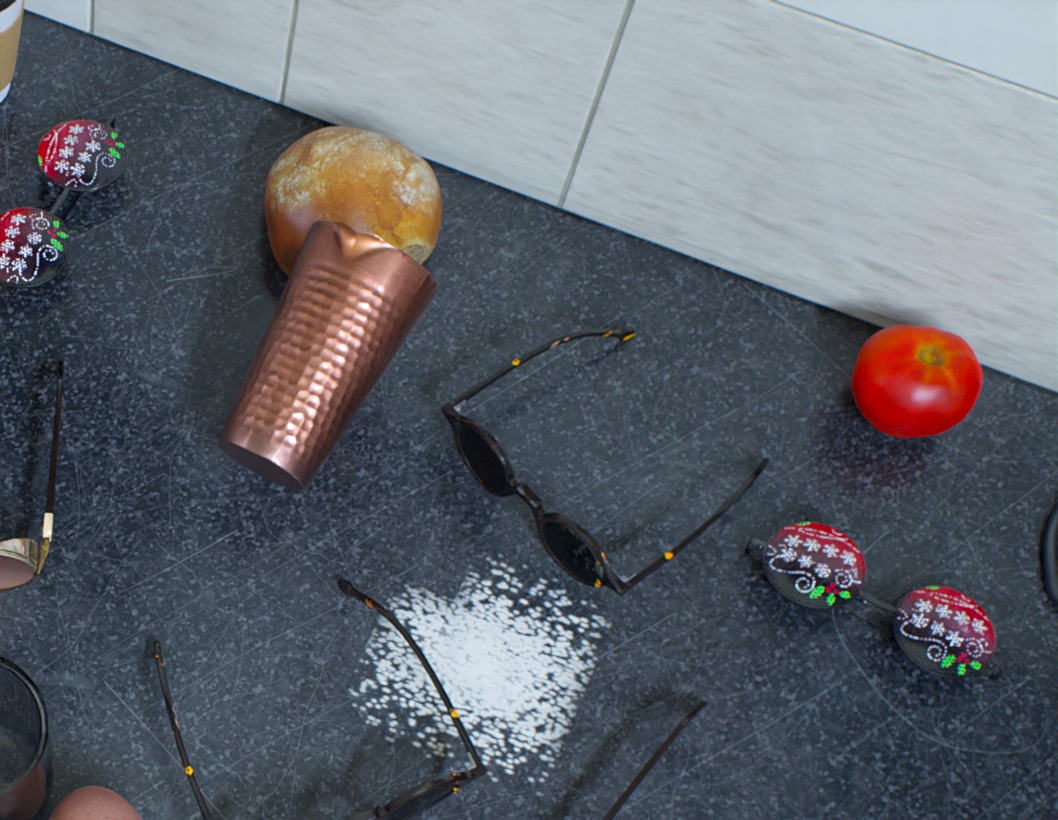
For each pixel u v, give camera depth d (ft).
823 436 3.768
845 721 3.519
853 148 3.540
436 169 4.030
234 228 3.964
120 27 4.109
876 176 3.569
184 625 3.590
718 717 3.520
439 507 3.697
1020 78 3.271
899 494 3.716
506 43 3.691
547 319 3.877
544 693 3.538
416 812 3.428
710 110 3.611
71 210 3.980
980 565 3.653
